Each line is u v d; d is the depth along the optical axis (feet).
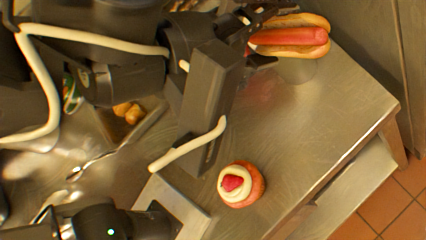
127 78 0.765
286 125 1.949
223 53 0.760
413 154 4.474
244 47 1.158
